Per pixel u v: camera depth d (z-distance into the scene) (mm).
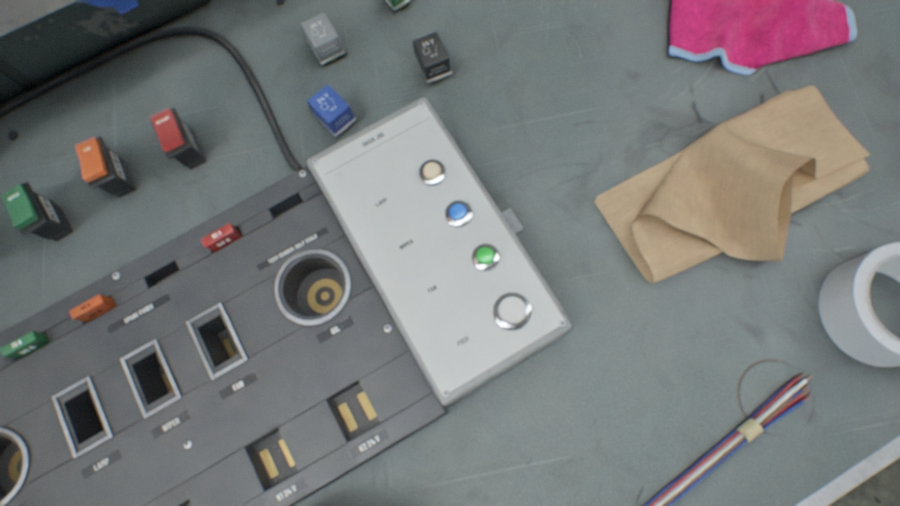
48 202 527
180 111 569
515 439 472
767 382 474
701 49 553
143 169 554
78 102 577
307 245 476
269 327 459
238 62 575
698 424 468
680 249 491
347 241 476
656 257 488
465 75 565
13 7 463
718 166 492
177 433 440
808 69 551
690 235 499
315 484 425
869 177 519
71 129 569
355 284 465
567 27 575
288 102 566
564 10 581
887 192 514
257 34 590
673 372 480
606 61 563
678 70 557
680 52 553
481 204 466
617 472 461
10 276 530
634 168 531
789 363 478
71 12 540
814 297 492
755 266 501
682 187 508
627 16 576
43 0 470
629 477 460
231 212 487
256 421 440
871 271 447
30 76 574
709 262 504
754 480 455
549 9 582
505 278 448
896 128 530
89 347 461
